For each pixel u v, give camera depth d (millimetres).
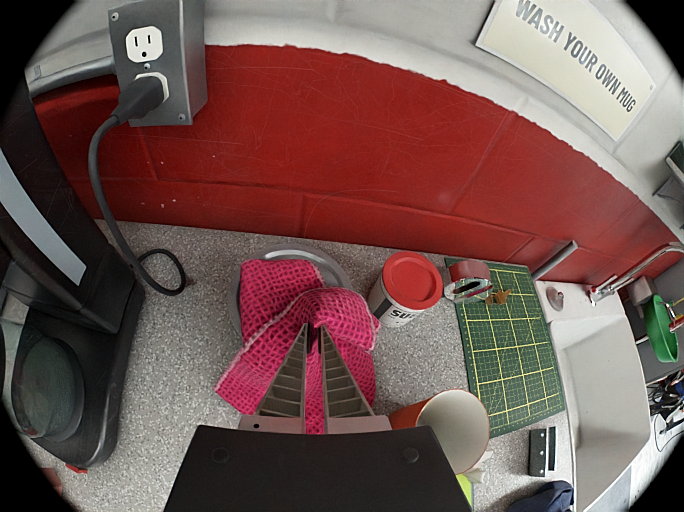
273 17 145
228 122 226
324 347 173
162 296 288
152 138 224
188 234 347
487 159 271
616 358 576
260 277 242
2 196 59
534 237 401
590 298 549
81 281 153
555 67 158
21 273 92
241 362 208
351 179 302
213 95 198
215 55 165
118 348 208
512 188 307
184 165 264
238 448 70
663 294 592
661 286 608
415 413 196
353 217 359
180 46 121
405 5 140
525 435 279
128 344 229
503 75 182
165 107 159
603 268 523
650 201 292
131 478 154
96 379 178
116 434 171
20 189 75
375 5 141
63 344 177
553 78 169
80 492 107
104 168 242
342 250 393
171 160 254
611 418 510
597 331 676
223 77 185
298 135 248
